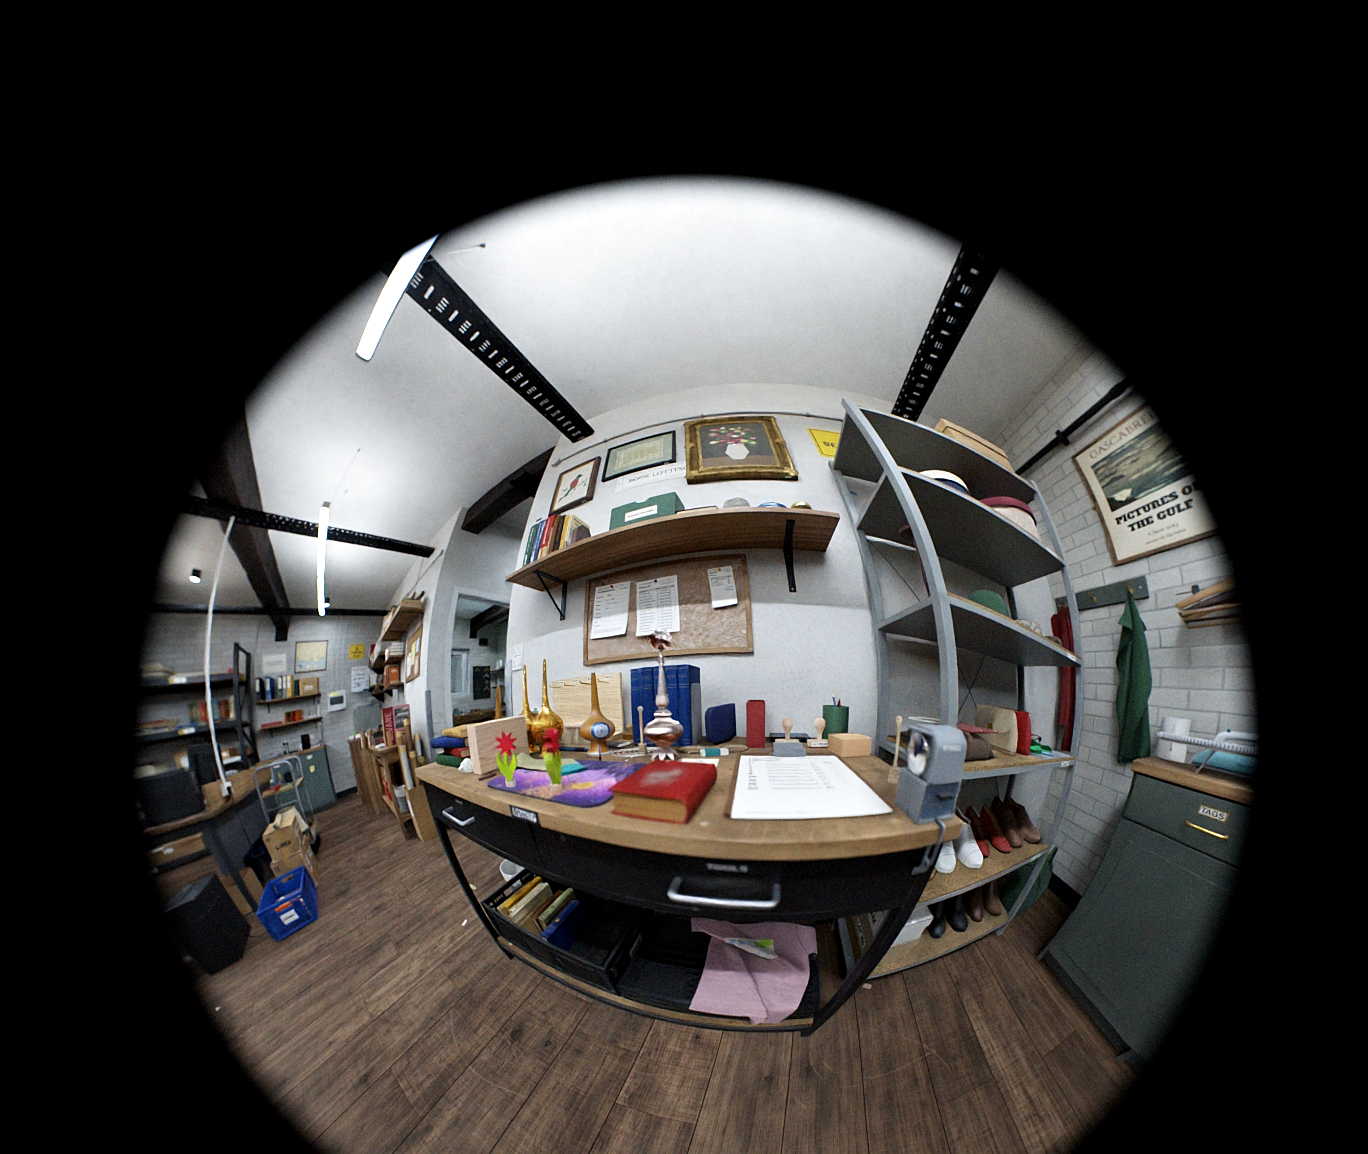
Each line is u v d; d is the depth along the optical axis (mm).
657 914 817
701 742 775
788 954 586
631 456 724
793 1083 197
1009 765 303
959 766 206
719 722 720
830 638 760
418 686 1400
